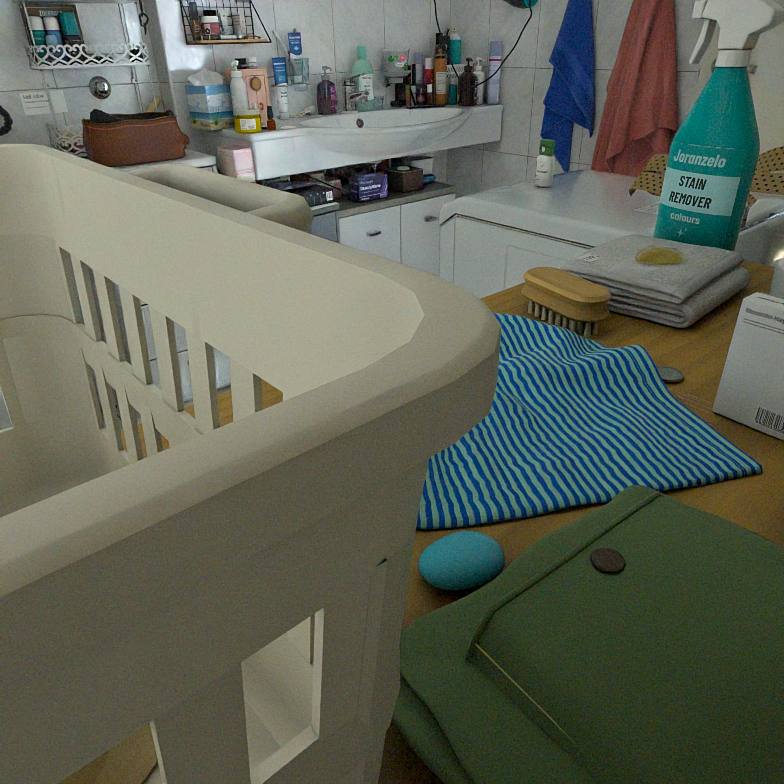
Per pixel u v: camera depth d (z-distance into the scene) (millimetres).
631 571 252
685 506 318
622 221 995
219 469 75
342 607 118
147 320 1996
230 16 2093
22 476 376
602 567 253
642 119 2132
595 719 203
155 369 2081
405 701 238
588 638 226
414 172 2477
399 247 2504
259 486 78
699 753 189
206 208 191
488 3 2519
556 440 422
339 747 142
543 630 229
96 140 1762
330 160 2165
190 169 259
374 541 114
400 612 146
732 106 654
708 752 189
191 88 2030
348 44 2420
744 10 622
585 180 1267
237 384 204
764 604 238
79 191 273
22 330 351
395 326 136
